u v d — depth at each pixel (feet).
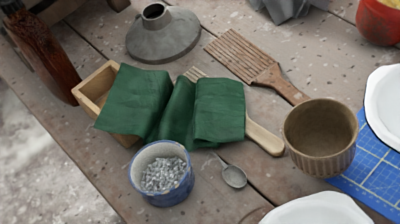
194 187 2.520
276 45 2.963
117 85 2.753
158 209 2.490
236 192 2.454
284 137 2.232
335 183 2.362
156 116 2.673
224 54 2.971
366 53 2.787
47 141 6.715
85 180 6.209
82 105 2.869
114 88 2.743
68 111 3.004
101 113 2.648
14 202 6.239
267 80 2.775
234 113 2.669
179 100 2.708
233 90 2.769
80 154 2.794
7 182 6.447
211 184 2.509
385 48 2.780
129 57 3.165
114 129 2.599
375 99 2.420
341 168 2.247
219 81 2.797
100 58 3.215
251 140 2.612
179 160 2.571
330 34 2.924
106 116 2.640
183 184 2.406
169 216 2.454
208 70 2.960
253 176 2.486
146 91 2.704
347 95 2.650
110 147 2.779
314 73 2.782
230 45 3.004
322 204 2.168
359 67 2.741
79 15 3.517
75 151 2.814
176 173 2.511
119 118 2.632
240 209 2.397
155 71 2.789
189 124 2.725
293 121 2.326
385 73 2.486
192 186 2.502
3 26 2.972
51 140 6.711
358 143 2.460
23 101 3.139
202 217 2.414
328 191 2.205
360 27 2.712
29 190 6.299
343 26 2.940
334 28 2.945
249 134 2.593
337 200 2.165
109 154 2.752
